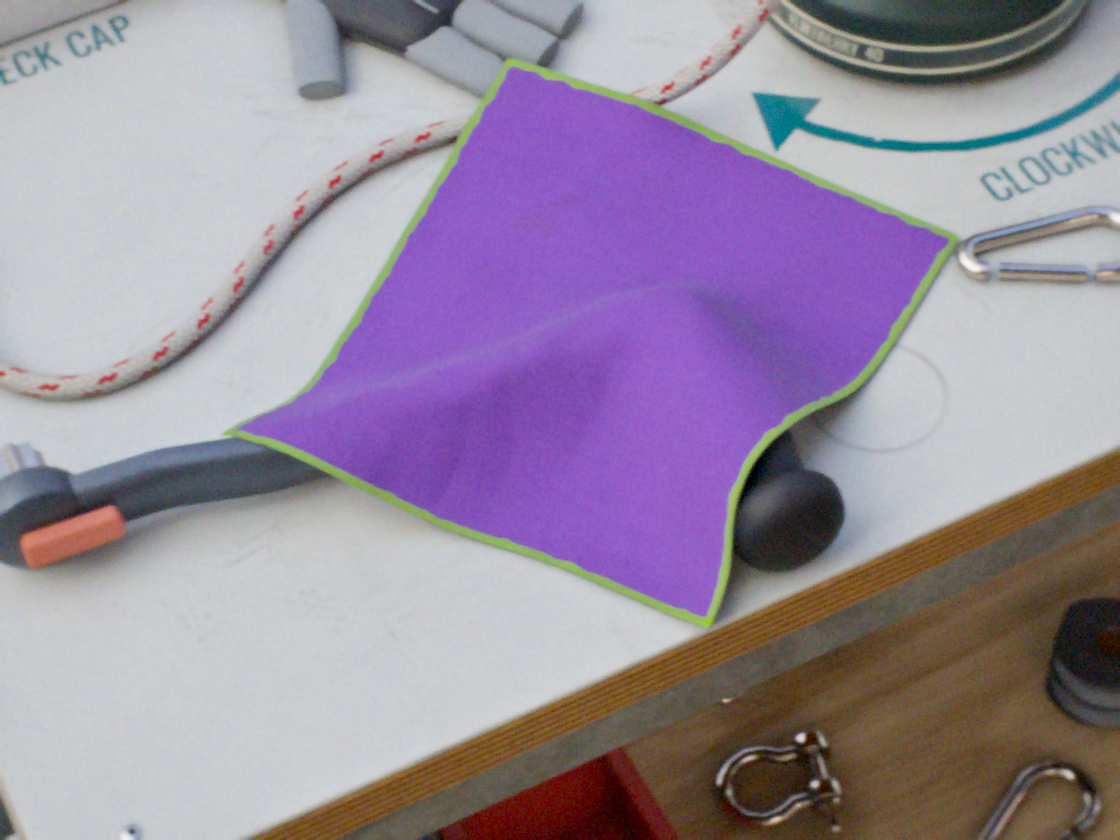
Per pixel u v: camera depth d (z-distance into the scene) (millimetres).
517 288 1091
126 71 1182
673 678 1003
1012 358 1061
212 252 1114
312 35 1171
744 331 1038
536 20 1177
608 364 1030
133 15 1204
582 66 1171
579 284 1091
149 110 1167
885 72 1143
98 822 950
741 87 1159
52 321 1095
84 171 1146
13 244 1122
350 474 1007
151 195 1136
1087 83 1151
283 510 1031
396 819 1000
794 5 1146
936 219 1107
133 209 1131
